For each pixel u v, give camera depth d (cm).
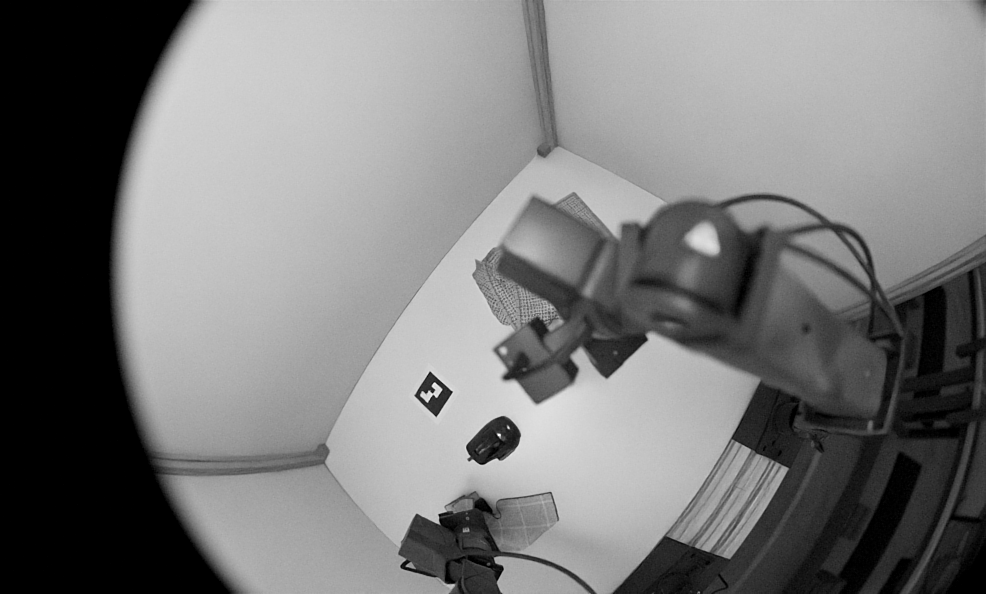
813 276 57.2
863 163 30.4
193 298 12.3
